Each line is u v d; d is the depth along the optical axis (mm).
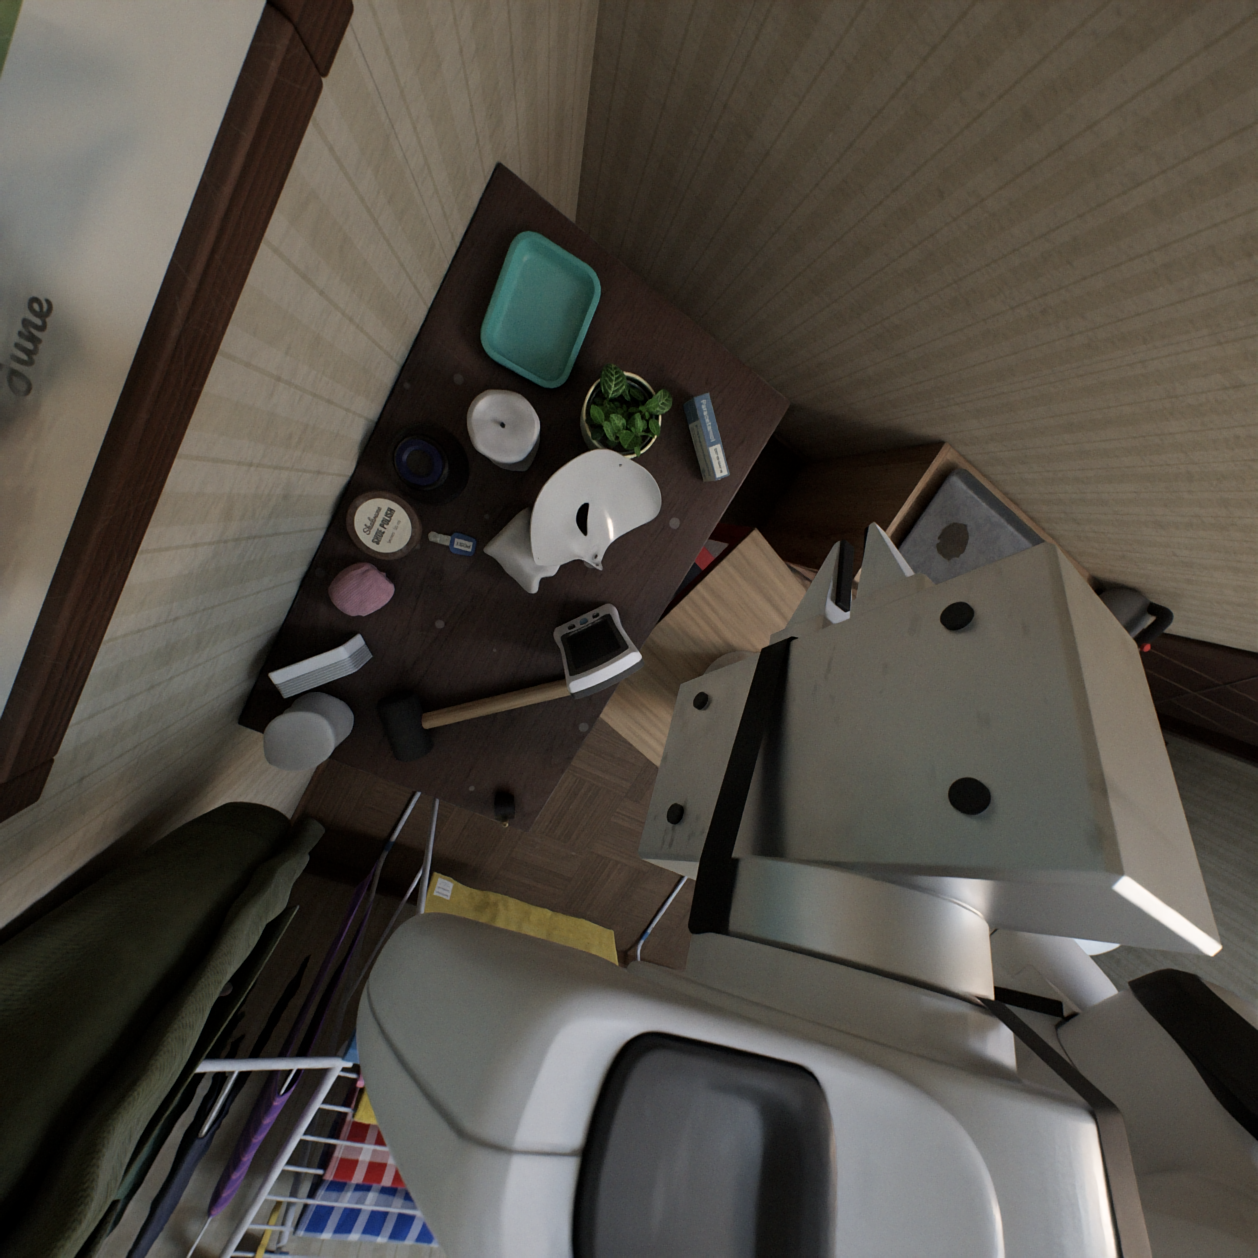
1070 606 87
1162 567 917
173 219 208
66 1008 340
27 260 168
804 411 1155
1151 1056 326
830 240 657
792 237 690
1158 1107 313
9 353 177
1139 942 85
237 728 632
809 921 90
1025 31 374
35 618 245
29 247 167
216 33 187
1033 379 679
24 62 144
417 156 370
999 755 82
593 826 1697
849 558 173
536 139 570
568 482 536
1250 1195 241
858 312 752
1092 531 938
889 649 112
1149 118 379
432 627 625
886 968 84
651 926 1859
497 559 567
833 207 608
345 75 270
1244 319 468
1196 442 624
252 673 585
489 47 386
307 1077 1067
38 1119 289
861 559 991
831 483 1244
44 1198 273
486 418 509
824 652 128
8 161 151
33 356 185
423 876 1025
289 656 603
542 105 537
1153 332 528
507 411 510
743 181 649
